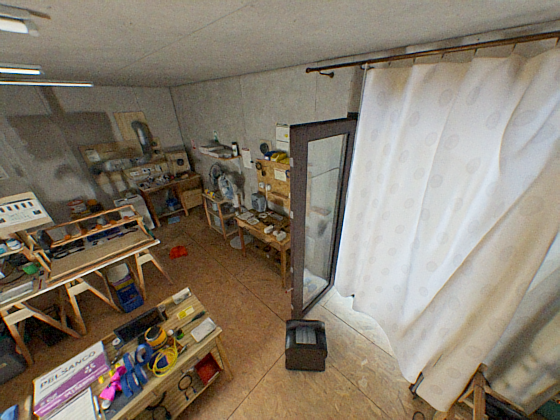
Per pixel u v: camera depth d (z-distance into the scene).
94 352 1.320
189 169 4.504
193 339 1.441
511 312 0.935
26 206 1.886
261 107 2.467
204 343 1.415
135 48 1.227
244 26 0.912
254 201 2.980
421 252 1.425
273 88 2.237
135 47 1.206
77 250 2.276
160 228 4.137
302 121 2.133
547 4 0.782
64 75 2.239
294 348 1.713
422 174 1.422
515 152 0.922
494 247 0.928
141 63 1.677
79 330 2.297
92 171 3.419
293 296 1.973
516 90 1.025
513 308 0.926
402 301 1.762
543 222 0.794
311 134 1.370
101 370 1.252
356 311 2.201
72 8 0.710
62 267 1.993
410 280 1.571
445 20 0.910
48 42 1.080
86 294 2.732
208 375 1.716
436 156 1.227
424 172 1.413
